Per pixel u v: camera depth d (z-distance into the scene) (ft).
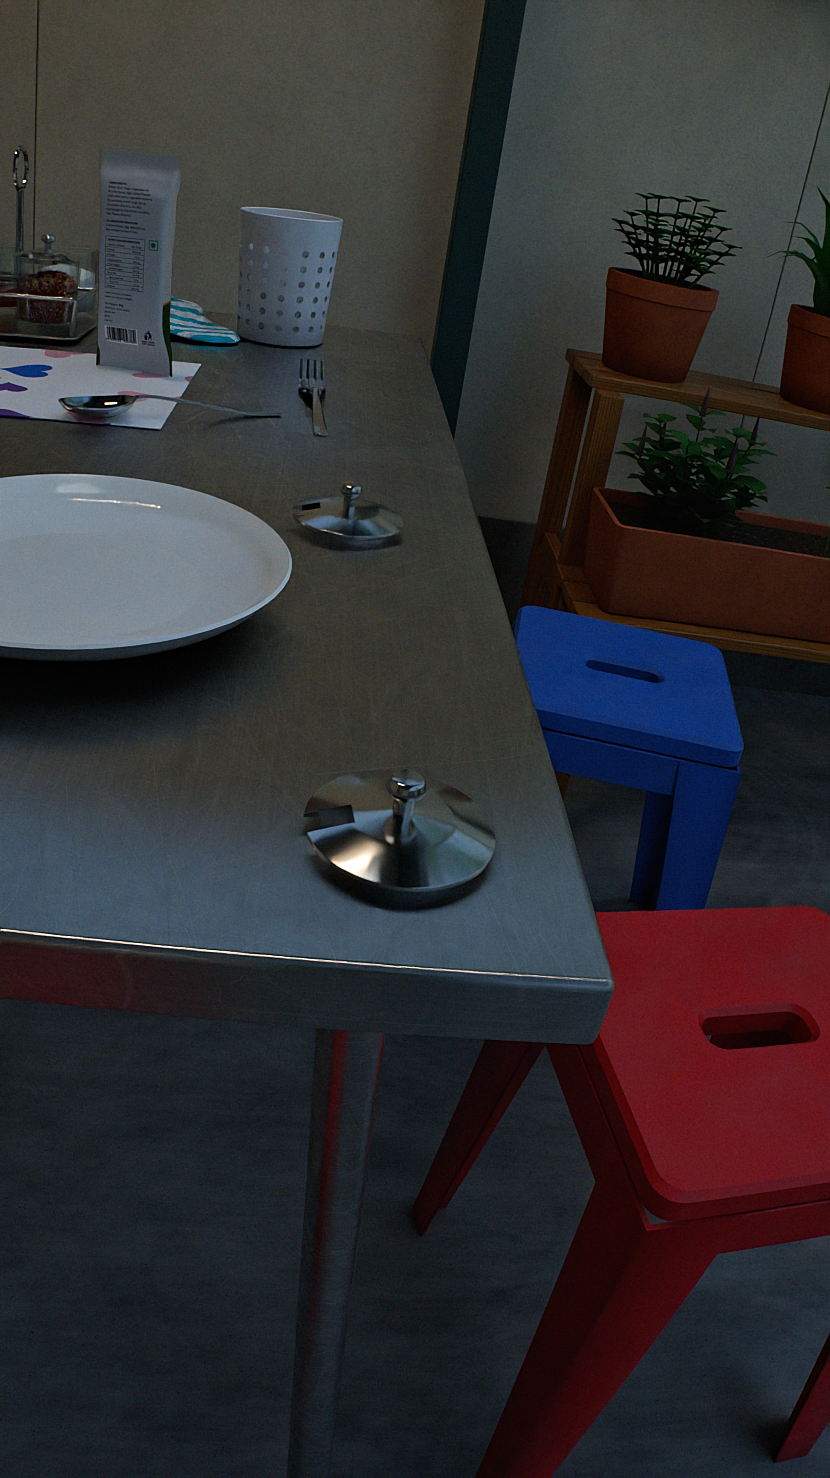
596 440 5.101
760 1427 2.966
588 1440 2.887
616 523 4.733
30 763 1.263
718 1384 3.081
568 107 5.406
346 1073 1.436
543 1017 1.101
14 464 2.175
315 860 1.188
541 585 6.267
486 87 4.989
